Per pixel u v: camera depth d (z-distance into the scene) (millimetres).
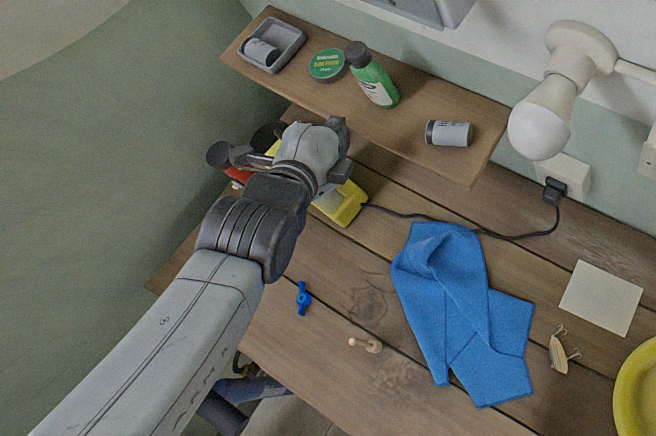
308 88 801
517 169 988
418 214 956
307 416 1443
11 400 926
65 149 789
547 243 917
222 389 1065
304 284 883
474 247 916
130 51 815
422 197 981
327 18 833
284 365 814
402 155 728
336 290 884
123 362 369
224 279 413
